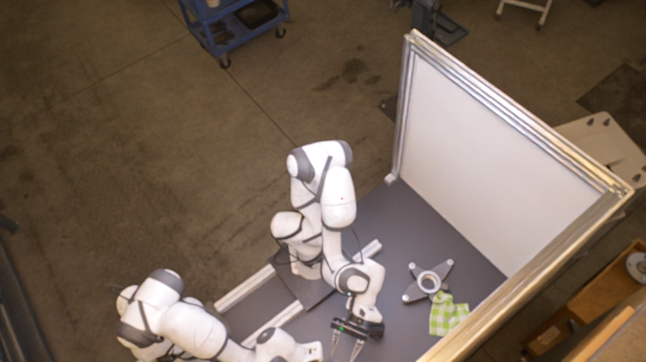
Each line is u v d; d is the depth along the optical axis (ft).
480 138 5.240
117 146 11.386
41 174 11.083
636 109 11.059
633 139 10.634
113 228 10.226
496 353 8.462
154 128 11.611
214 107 11.853
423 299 6.454
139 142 11.411
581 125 7.527
